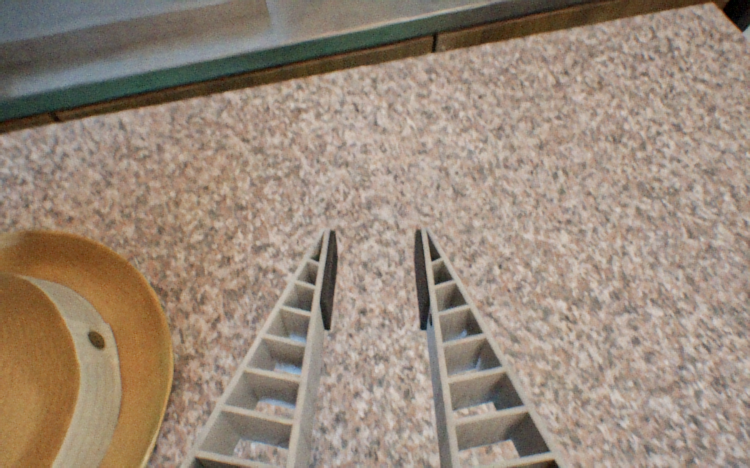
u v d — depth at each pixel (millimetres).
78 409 264
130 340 322
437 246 123
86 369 278
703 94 431
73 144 411
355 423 295
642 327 323
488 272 345
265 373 91
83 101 485
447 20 526
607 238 358
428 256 120
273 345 100
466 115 422
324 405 301
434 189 383
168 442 291
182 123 421
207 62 484
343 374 310
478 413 297
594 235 360
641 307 331
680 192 378
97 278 344
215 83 515
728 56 456
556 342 319
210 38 496
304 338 113
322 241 130
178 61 479
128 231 366
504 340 320
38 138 415
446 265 117
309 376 93
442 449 87
